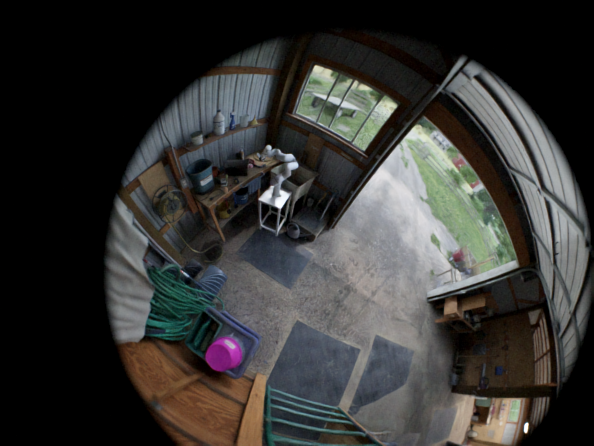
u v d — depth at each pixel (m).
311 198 2.679
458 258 5.041
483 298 2.522
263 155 1.286
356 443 0.990
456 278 3.645
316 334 2.064
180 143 0.543
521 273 1.672
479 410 3.087
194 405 0.374
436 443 2.076
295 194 1.914
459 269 5.370
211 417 0.391
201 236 1.620
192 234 1.480
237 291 1.723
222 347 0.726
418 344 2.956
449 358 3.380
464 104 0.556
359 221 3.384
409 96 0.875
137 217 0.438
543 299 1.801
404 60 0.497
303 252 2.432
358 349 2.279
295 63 0.632
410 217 4.819
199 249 1.565
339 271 2.646
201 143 0.688
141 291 0.306
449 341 3.613
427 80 0.630
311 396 1.655
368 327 2.523
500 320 2.942
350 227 3.170
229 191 1.280
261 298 1.867
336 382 1.903
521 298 2.265
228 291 1.655
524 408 1.647
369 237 3.344
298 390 1.617
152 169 0.408
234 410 0.600
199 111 0.466
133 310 0.257
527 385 1.242
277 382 1.538
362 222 3.421
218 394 0.648
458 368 3.325
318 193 2.514
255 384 1.106
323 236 2.745
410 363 2.666
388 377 2.322
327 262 2.588
